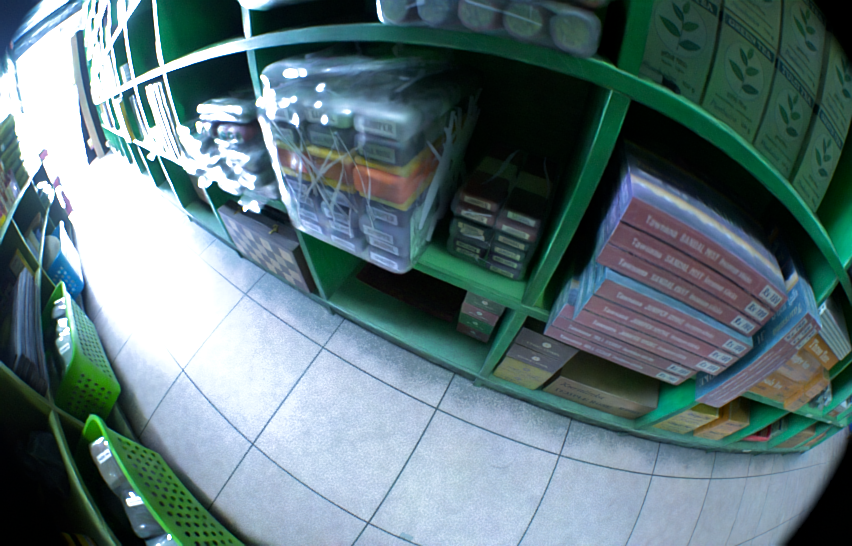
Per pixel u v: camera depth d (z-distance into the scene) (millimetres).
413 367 733
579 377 533
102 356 497
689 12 114
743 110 137
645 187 200
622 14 152
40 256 349
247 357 709
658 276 217
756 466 292
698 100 171
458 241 436
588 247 345
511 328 456
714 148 307
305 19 341
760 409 309
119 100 711
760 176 127
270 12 280
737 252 157
